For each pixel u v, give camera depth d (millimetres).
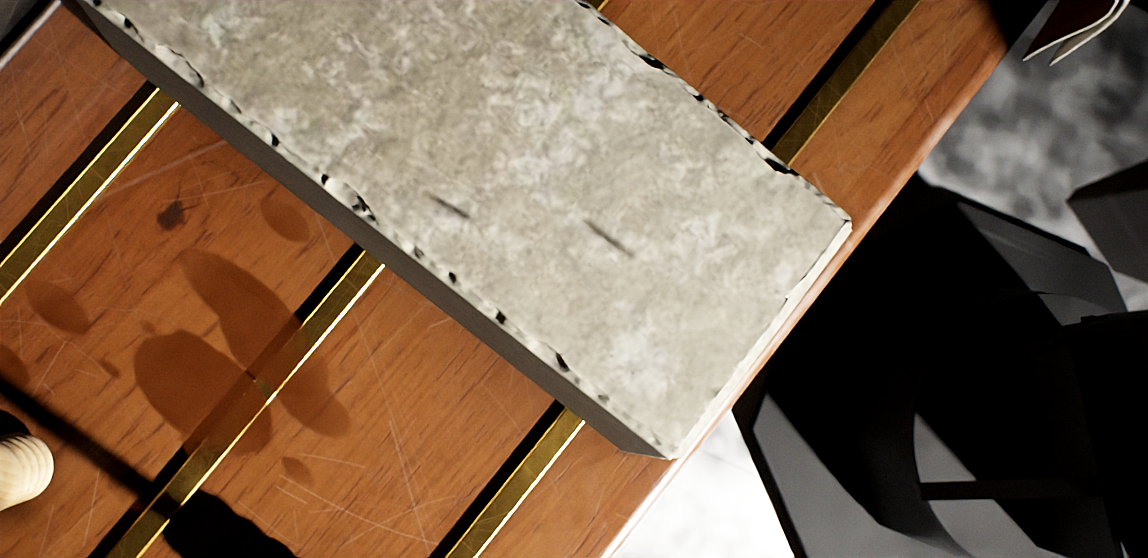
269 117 264
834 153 350
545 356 273
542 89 271
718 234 276
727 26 348
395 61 267
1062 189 546
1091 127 550
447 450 331
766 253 278
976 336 451
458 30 269
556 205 270
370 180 266
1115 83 553
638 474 338
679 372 273
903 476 461
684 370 274
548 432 333
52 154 321
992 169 542
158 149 325
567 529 334
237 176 328
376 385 330
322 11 266
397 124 267
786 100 349
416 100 267
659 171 274
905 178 354
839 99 349
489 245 269
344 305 327
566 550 334
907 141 354
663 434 272
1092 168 549
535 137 270
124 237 323
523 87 270
